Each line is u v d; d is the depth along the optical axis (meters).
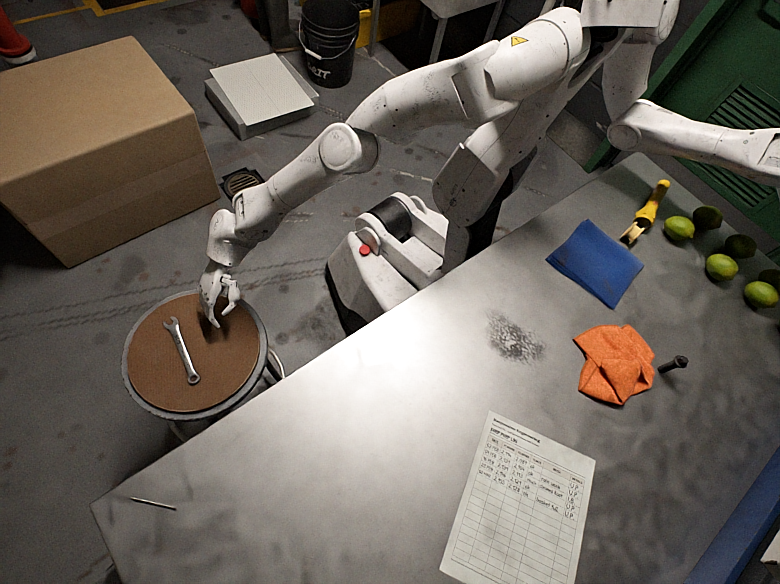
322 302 1.859
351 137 0.749
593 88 2.205
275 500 0.698
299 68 2.551
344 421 0.771
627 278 0.994
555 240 1.034
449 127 2.489
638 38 0.852
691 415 0.869
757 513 0.741
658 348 0.932
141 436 1.520
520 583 0.690
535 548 0.716
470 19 2.598
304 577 0.655
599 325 0.936
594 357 0.882
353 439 0.758
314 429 0.757
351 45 2.317
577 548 0.725
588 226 1.040
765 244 2.075
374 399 0.796
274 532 0.677
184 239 1.911
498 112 0.653
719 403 0.890
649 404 0.867
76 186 1.516
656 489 0.790
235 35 2.612
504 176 0.965
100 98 1.558
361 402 0.791
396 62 2.702
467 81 0.641
